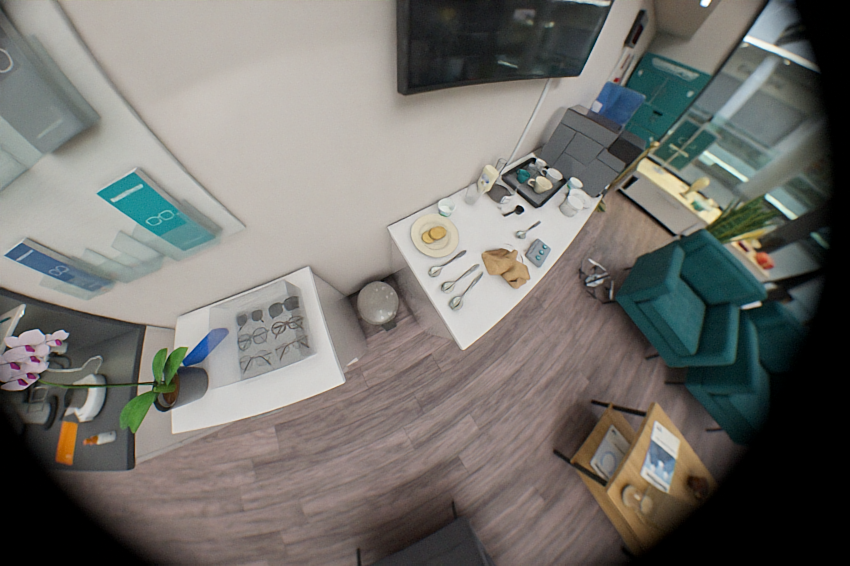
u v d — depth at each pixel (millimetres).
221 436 564
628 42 644
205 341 372
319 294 643
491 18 238
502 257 539
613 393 555
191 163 236
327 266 730
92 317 240
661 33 931
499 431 611
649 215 1406
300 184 386
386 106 354
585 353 783
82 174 125
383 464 556
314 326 491
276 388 360
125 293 289
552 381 731
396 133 417
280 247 500
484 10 223
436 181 660
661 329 528
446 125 476
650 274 703
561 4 259
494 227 663
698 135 879
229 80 198
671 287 515
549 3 249
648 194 1363
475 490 411
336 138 353
